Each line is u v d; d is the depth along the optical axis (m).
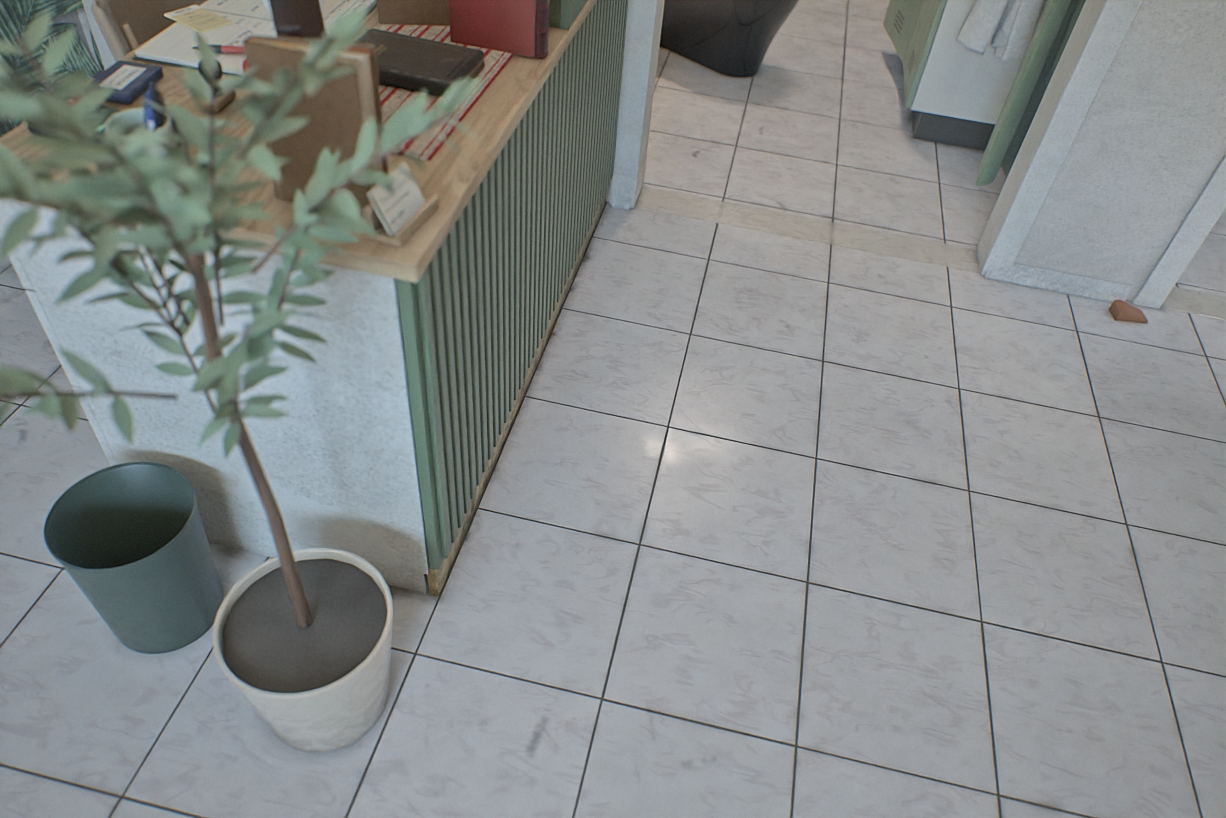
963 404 2.085
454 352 1.331
